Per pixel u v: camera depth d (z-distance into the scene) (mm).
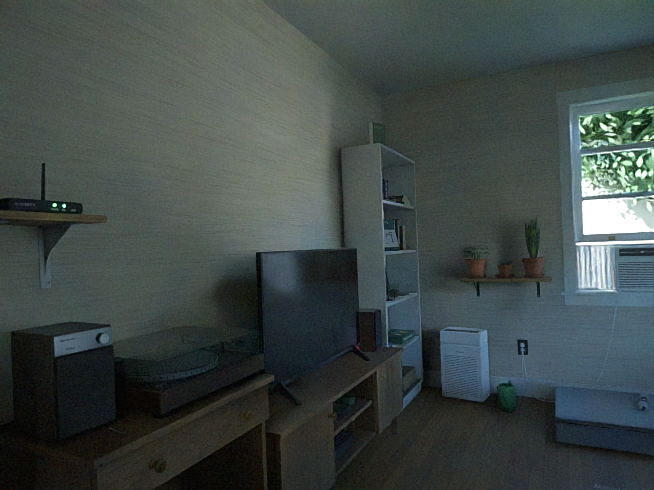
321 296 2264
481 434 2765
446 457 2486
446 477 2274
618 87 3107
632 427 2460
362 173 2999
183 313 1775
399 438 2752
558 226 3299
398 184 3701
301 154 2640
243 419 1391
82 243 1410
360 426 2485
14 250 1233
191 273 1821
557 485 2162
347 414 2255
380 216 2948
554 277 3315
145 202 1630
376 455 2541
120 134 1546
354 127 3350
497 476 2265
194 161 1858
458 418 3030
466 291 3592
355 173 3021
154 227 1663
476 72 3429
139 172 1611
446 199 3650
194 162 1858
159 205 1687
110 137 1511
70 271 1372
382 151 3130
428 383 3722
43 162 1311
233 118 2093
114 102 1530
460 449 2576
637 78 3075
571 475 2248
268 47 2371
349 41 2830
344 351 2481
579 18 2645
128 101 1580
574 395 2942
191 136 1847
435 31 2740
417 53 3047
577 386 3247
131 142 1585
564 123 3257
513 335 3444
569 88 3255
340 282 2464
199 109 1894
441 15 2550
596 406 2729
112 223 1507
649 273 2998
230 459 1566
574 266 3243
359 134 3431
